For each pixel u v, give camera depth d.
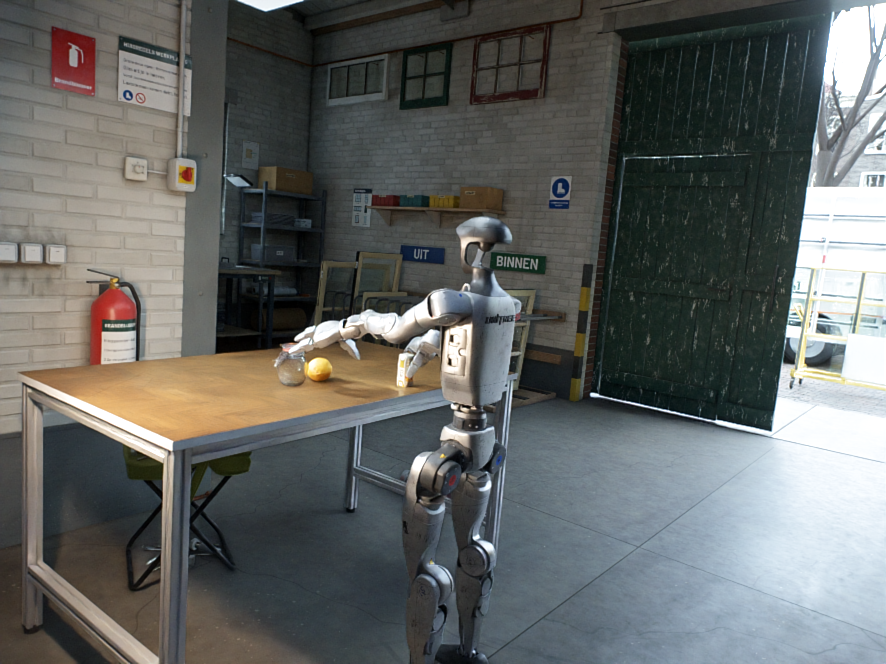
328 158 7.640
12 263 2.328
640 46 5.544
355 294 6.251
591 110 5.490
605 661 2.030
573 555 2.740
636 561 2.730
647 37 5.407
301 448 3.854
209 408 1.634
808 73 4.781
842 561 2.888
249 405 1.693
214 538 2.639
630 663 2.030
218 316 6.600
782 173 4.921
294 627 2.080
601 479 3.723
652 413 5.487
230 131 7.057
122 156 2.563
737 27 5.048
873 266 8.618
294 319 7.616
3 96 2.236
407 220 6.890
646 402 5.686
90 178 2.485
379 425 4.473
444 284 6.606
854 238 8.753
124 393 1.714
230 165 7.111
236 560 2.476
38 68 2.304
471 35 6.247
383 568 2.503
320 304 6.339
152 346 2.764
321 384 2.004
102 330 2.461
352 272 7.059
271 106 7.397
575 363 5.689
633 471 3.912
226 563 2.341
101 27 2.438
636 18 5.206
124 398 1.665
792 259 4.904
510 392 2.454
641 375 5.703
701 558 2.807
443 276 6.607
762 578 2.667
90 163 2.476
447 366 1.664
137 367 2.040
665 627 2.248
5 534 2.431
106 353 2.473
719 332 5.267
